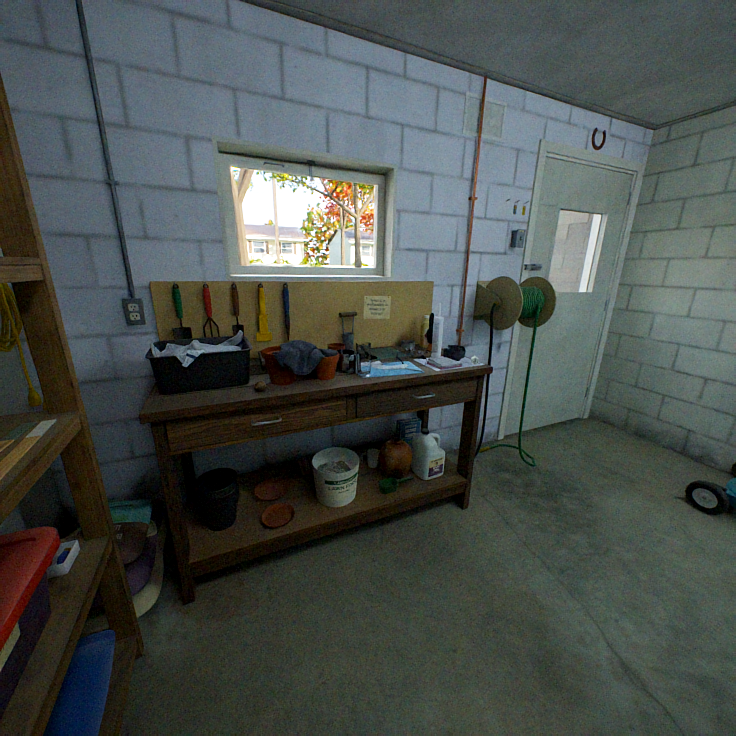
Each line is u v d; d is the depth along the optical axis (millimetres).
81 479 925
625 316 2744
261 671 1113
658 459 2417
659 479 2183
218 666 1124
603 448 2553
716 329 2244
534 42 1525
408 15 1375
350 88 1557
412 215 1855
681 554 1605
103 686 903
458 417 2425
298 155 1571
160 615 1284
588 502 1954
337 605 1334
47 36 1136
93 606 1137
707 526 1786
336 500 1579
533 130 2027
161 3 1226
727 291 2177
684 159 2307
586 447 2563
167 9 1237
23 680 646
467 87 1785
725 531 1753
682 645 1213
